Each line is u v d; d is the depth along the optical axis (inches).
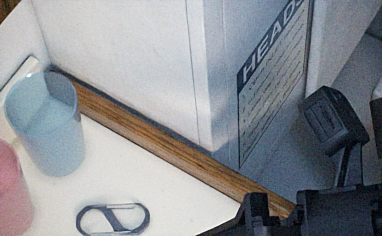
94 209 35.13
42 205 35.53
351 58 73.64
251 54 33.90
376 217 24.68
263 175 68.82
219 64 31.22
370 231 24.31
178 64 31.20
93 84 37.04
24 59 35.80
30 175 36.22
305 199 25.40
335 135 25.34
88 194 35.67
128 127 35.94
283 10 34.95
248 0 30.80
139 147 36.60
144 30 30.68
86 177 36.05
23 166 36.44
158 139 35.50
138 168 36.13
